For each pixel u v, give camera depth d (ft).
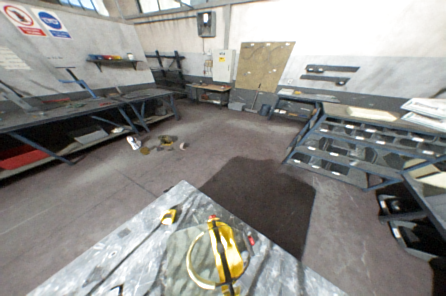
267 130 9.154
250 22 8.079
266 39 8.294
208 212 2.036
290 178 5.473
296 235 3.686
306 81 8.863
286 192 4.883
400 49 6.164
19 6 4.067
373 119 3.491
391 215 3.879
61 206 4.161
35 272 2.900
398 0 5.351
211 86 11.718
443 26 5.286
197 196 2.264
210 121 10.135
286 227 3.855
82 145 5.975
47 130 5.868
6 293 2.636
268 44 8.381
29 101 5.086
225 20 8.505
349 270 3.099
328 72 7.989
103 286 1.352
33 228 3.619
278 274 1.471
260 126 9.669
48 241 3.382
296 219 4.060
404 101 7.314
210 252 1.617
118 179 5.135
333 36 6.871
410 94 7.020
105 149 6.724
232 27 8.704
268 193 4.820
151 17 10.899
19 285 2.731
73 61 5.521
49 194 4.498
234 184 5.116
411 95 7.028
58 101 5.545
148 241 1.691
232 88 12.000
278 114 11.633
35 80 4.968
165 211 1.932
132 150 6.727
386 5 5.552
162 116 9.168
